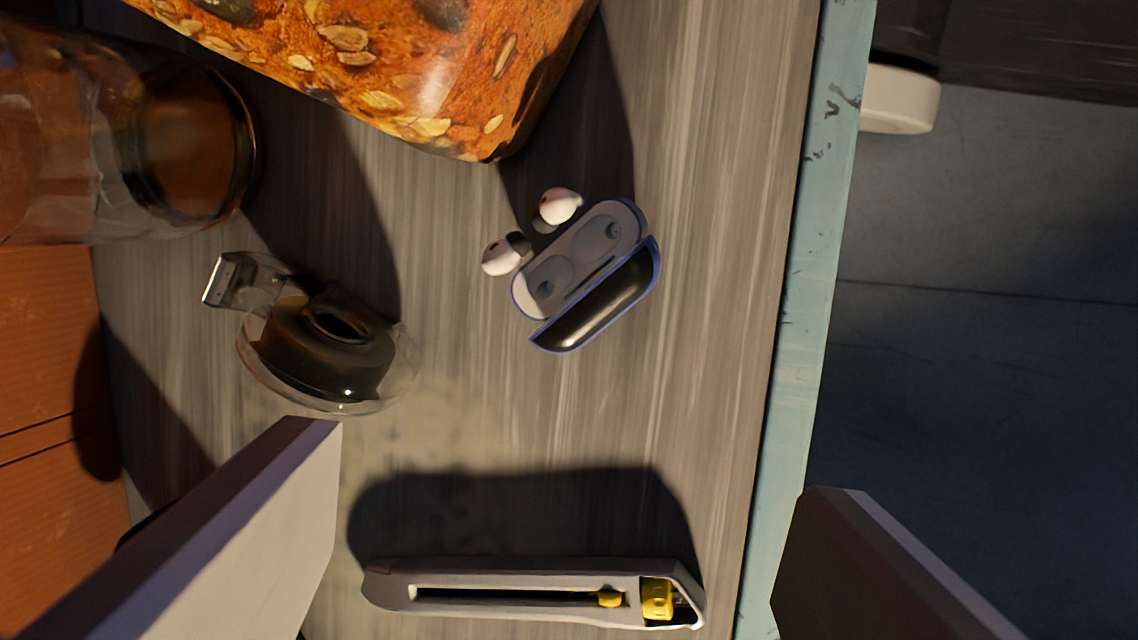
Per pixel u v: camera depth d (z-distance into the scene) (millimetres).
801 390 310
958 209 878
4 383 345
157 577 54
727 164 304
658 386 326
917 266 900
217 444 392
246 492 69
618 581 327
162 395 396
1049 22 681
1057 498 902
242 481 72
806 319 305
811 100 292
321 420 93
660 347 323
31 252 358
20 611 352
